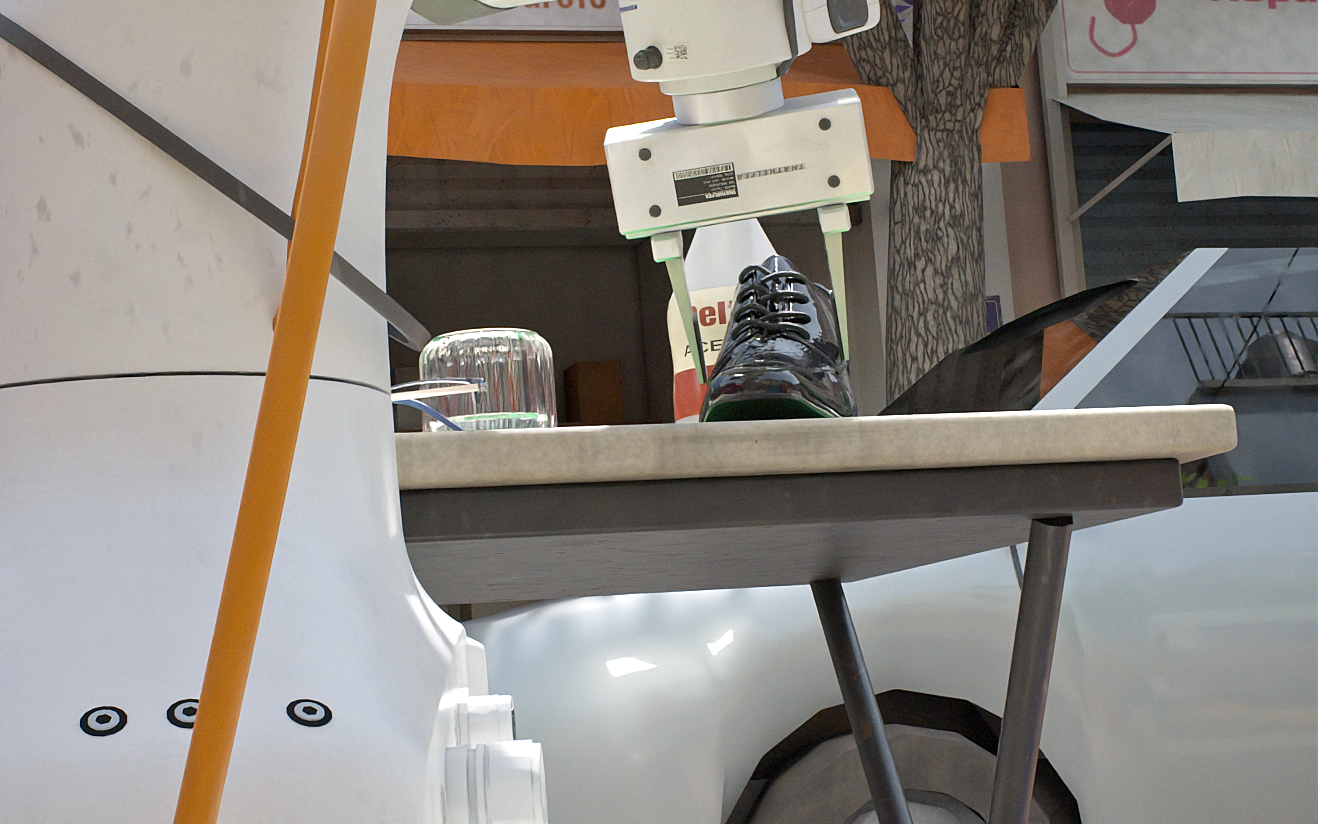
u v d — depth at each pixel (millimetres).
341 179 365
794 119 1172
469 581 1278
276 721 437
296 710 440
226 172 507
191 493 496
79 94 509
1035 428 1079
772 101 1176
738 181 1180
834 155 1176
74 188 506
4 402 504
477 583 1297
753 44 1144
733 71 1146
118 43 511
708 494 1057
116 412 500
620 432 1030
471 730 526
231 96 517
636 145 1176
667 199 1183
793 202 1182
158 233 507
